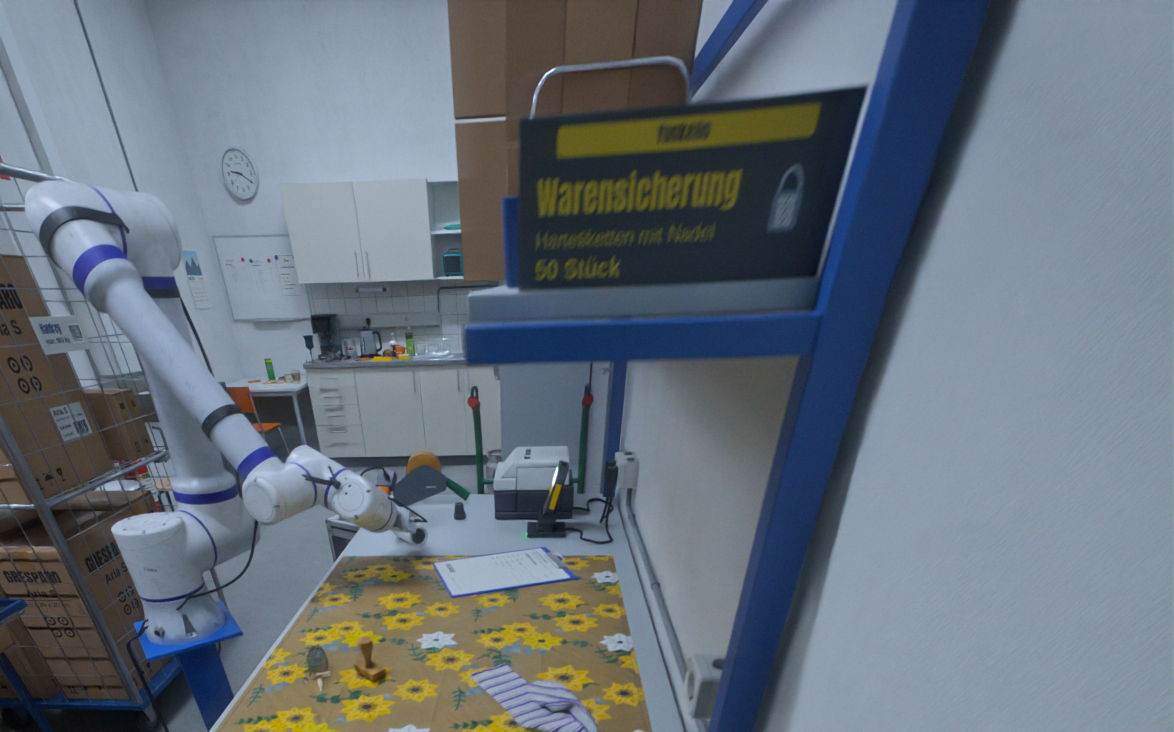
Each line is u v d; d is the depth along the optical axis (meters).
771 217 0.420
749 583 0.559
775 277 0.439
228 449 1.203
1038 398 0.301
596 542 1.639
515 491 1.773
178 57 4.669
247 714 1.038
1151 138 0.257
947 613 0.358
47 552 1.949
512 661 1.153
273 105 4.766
